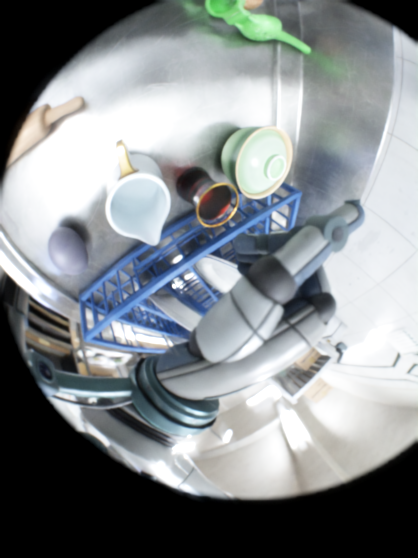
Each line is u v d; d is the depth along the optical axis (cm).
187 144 17.5
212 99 14.6
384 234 29.8
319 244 5.7
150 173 9.7
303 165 35.1
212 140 19.6
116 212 11.0
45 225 5.8
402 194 21.0
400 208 22.9
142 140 12.7
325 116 21.9
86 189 10.1
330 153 27.1
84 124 5.2
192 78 10.5
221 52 8.8
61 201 7.4
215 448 96.5
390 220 26.7
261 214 24.2
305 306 5.8
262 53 11.0
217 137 19.7
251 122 21.3
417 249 22.1
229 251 40.3
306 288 6.6
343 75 12.1
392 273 31.5
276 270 5.5
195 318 20.1
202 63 9.2
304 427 100.6
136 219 13.3
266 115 21.8
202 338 5.2
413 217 20.6
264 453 68.9
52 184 5.1
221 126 18.7
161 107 11.3
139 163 10.3
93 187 10.9
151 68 6.1
